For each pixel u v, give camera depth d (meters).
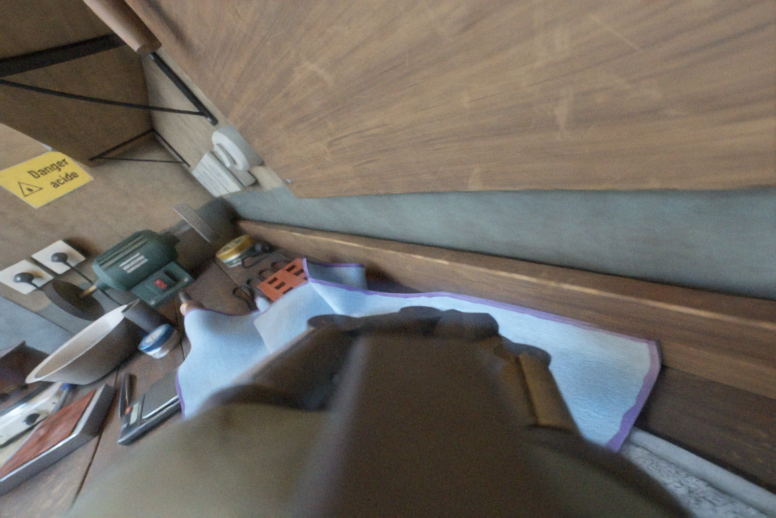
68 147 0.552
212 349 0.357
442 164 0.174
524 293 0.213
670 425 0.142
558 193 0.158
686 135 0.084
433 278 0.296
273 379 0.066
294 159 0.296
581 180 0.123
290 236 0.555
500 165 0.147
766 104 0.070
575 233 0.172
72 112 0.433
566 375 0.190
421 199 0.249
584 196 0.148
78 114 0.449
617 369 0.177
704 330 0.128
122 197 0.842
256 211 0.707
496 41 0.098
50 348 0.812
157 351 0.492
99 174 0.798
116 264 0.721
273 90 0.216
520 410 0.071
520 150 0.132
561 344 0.212
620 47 0.078
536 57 0.094
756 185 0.083
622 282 0.158
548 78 0.098
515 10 0.086
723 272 0.125
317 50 0.155
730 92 0.072
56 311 0.806
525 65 0.099
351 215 0.368
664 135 0.088
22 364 0.621
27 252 0.749
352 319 0.111
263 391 0.062
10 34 0.263
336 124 0.205
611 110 0.093
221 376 0.350
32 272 0.739
